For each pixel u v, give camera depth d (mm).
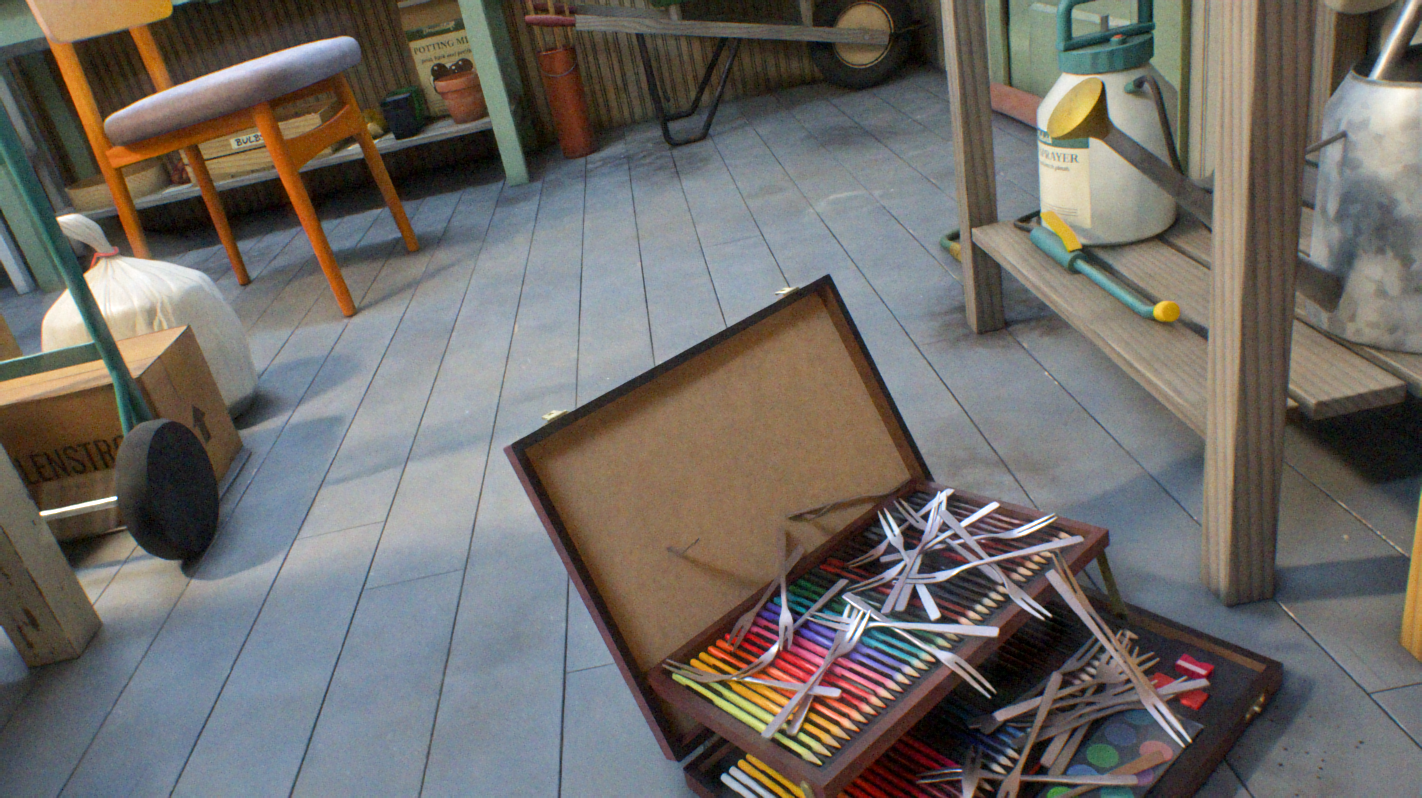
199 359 1655
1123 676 856
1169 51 1879
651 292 2013
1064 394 1324
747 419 991
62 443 1500
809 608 906
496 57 2982
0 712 1198
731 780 845
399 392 1827
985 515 920
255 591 1319
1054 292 1205
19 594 1221
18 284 3262
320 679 1123
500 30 3408
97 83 3503
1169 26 1861
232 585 1346
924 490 1043
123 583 1415
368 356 2034
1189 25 1823
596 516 898
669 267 2126
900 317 1651
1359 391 889
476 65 2978
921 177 2310
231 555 1420
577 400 1633
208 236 3466
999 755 809
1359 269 926
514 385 1743
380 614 1211
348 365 2012
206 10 3420
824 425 1033
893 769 823
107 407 1479
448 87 3094
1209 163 1859
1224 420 856
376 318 2246
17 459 1506
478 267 2431
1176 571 983
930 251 1885
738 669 857
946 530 962
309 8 3437
